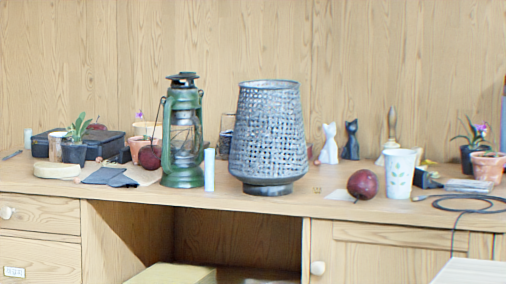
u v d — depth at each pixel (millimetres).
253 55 3642
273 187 3108
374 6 3452
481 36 3344
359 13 3475
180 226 3860
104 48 3856
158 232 3762
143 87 3827
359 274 3023
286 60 3601
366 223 2976
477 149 3268
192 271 3542
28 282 3457
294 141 3070
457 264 1896
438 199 3019
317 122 3603
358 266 3019
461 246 2887
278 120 3048
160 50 3772
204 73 3725
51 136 3552
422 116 3463
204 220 3818
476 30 3346
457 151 3443
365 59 3497
